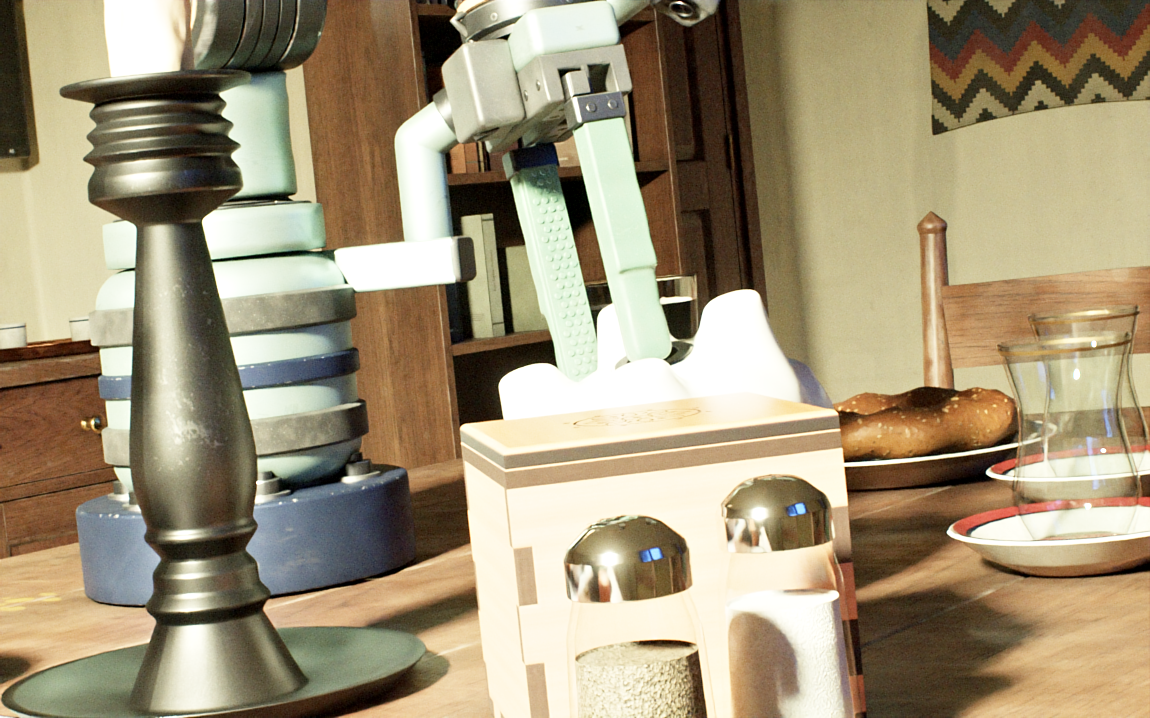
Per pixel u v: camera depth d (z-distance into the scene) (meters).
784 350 5.692
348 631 0.864
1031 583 0.868
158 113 0.770
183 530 0.781
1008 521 0.938
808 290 5.747
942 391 1.285
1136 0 5.057
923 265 1.798
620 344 0.893
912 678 0.718
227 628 0.784
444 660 0.834
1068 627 0.774
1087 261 5.230
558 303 0.912
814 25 5.647
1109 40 5.110
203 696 0.772
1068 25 5.175
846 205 5.643
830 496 0.648
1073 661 0.718
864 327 5.650
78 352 3.380
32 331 3.773
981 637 0.773
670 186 3.976
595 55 0.857
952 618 0.813
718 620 0.643
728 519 0.595
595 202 0.846
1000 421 1.195
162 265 0.781
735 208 5.537
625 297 0.841
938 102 5.424
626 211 0.843
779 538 0.588
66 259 3.731
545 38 0.850
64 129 3.697
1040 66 5.231
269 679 0.784
